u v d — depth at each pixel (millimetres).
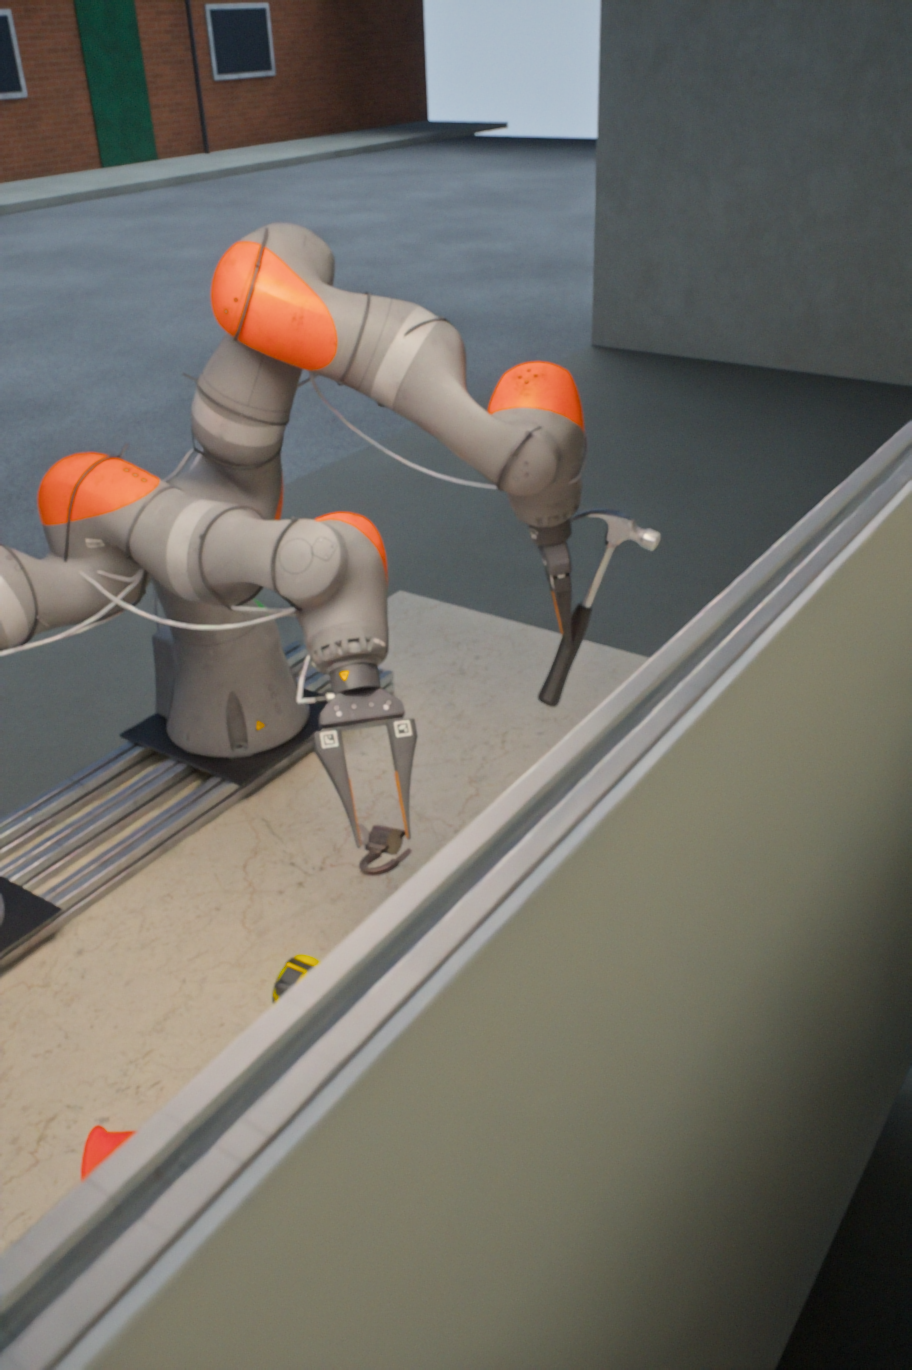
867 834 763
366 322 1493
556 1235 445
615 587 4214
